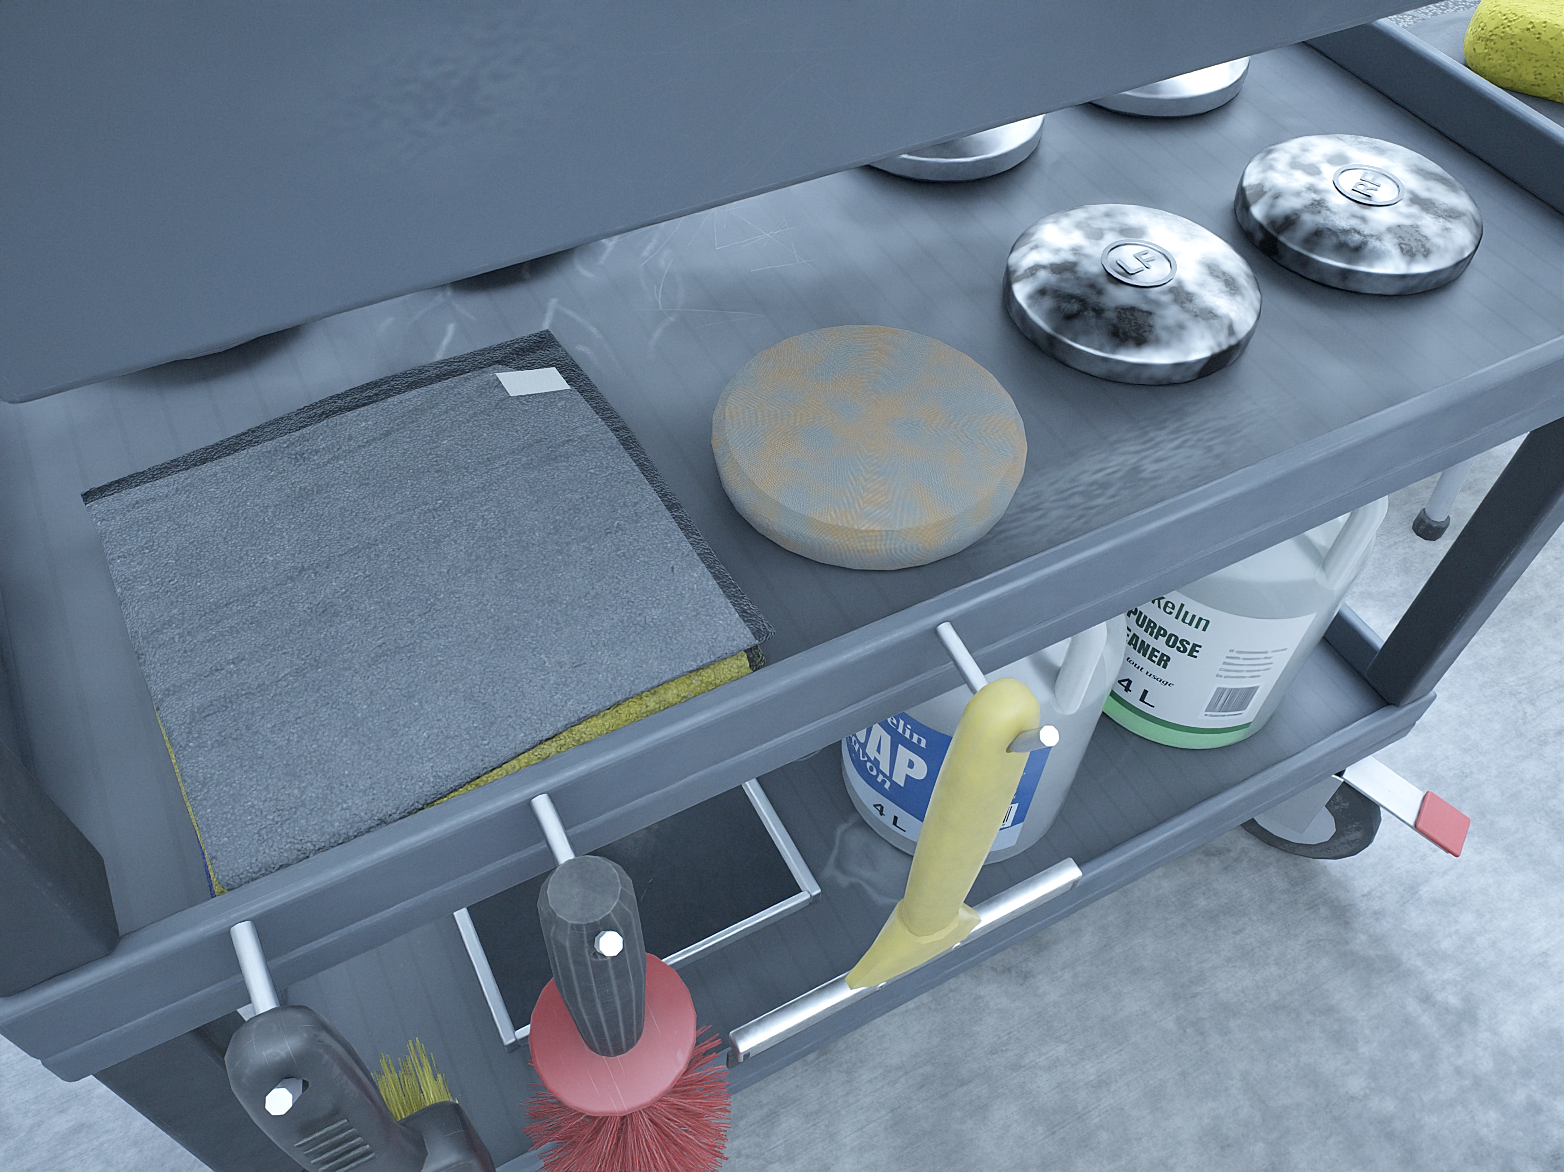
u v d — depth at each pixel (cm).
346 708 43.0
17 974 34.8
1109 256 60.4
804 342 56.0
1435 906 101.4
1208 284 59.4
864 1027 93.8
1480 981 97.5
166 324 22.2
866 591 50.2
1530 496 72.6
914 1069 92.0
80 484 52.5
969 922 61.0
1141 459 55.3
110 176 20.0
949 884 52.2
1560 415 60.5
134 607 45.5
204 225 21.3
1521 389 55.8
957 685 49.6
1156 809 86.9
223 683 43.6
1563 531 127.6
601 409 52.5
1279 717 91.9
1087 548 47.4
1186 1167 88.3
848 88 25.7
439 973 78.1
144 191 20.4
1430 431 54.2
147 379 56.6
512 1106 73.3
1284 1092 91.8
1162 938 98.9
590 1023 43.1
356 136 21.4
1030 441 55.8
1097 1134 89.6
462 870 41.5
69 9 18.1
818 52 24.7
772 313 60.8
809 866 83.4
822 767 88.1
